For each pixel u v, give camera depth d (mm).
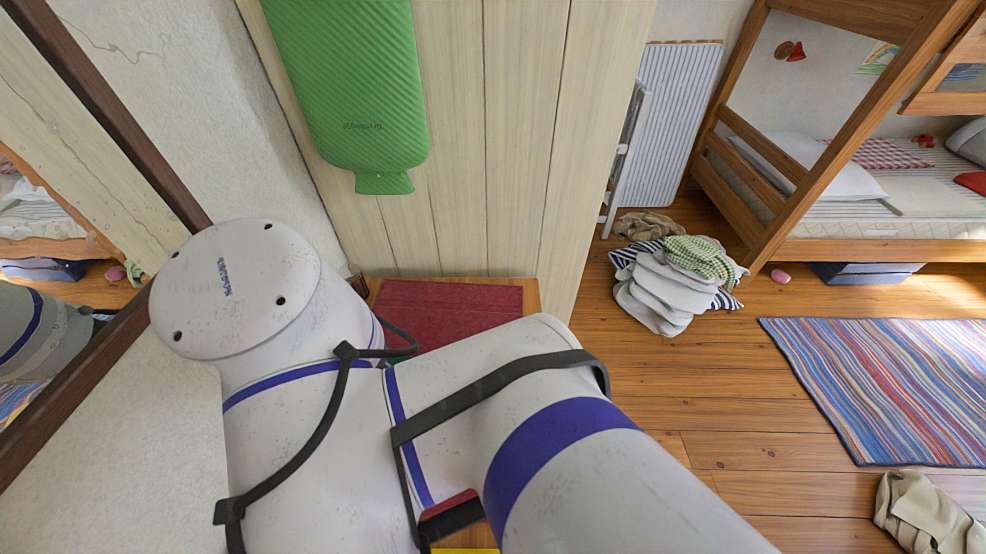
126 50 327
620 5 449
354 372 236
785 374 1548
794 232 1684
